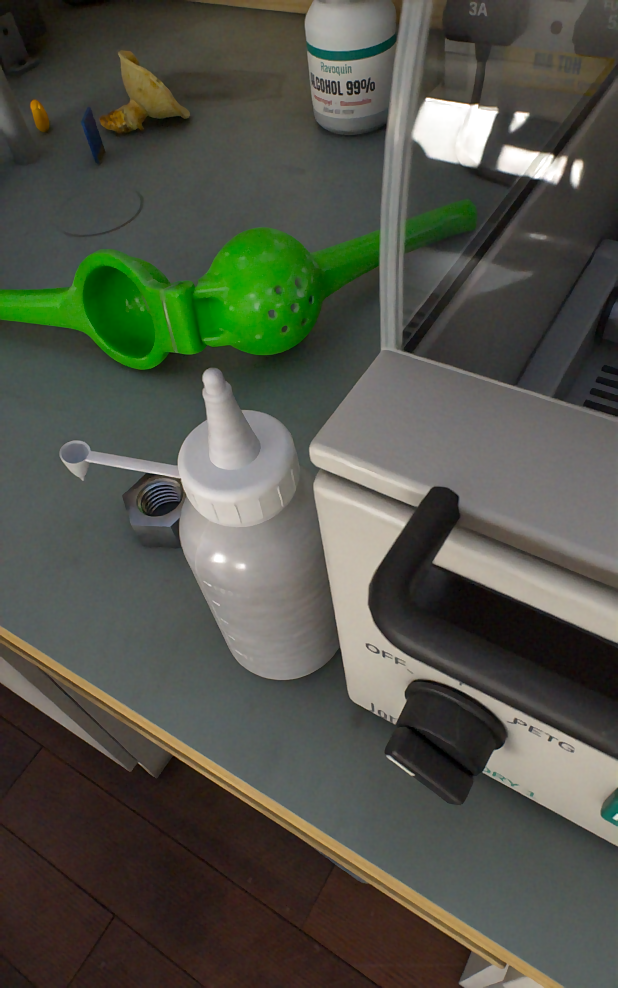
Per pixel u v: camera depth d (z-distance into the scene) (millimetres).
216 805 1101
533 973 205
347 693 250
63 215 471
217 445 175
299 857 1044
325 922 991
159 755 1111
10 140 507
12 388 370
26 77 622
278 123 518
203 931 1000
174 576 288
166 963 982
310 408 337
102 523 309
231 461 177
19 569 298
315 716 246
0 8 605
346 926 985
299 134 504
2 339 396
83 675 265
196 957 982
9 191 499
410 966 949
